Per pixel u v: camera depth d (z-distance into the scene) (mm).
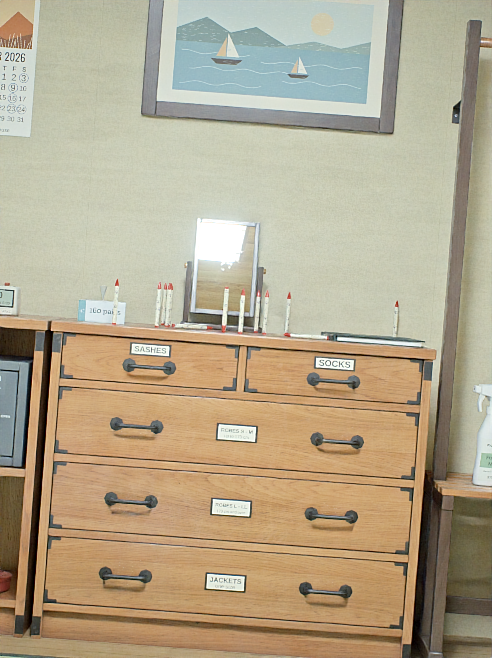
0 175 4366
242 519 3955
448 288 4127
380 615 3961
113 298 4374
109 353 3946
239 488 3954
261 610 3960
